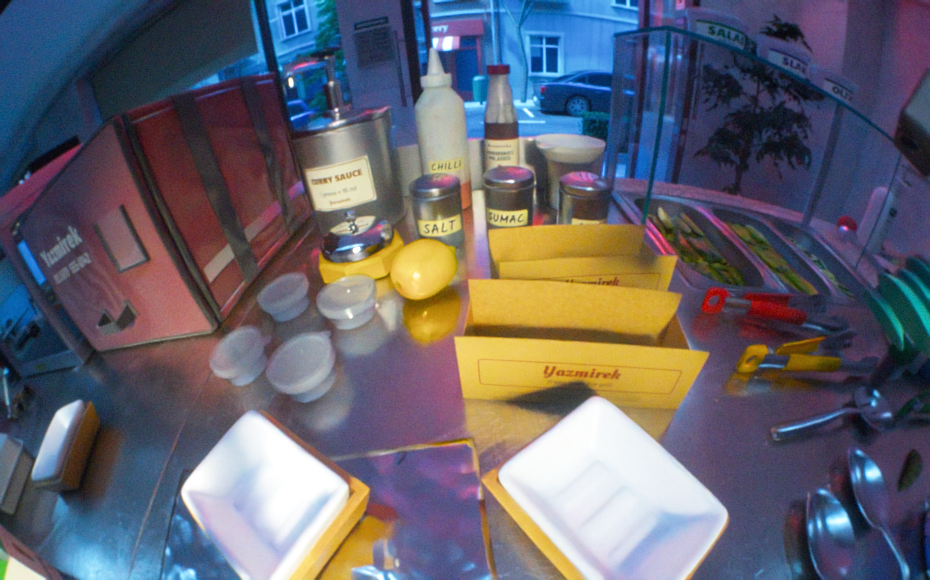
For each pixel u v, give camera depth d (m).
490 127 0.439
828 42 0.602
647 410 0.260
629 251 0.362
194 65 1.238
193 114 0.245
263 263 0.460
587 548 0.176
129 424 0.284
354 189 0.432
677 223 0.554
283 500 0.205
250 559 0.162
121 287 0.299
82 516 0.202
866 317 0.328
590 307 0.278
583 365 0.235
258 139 0.382
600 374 0.240
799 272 0.446
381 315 0.359
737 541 0.183
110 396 0.319
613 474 0.205
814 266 0.414
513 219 0.413
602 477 0.203
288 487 0.209
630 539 0.175
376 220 0.402
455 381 0.293
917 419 0.201
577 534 0.183
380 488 0.234
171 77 1.237
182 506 0.222
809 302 0.327
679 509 0.176
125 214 0.222
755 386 0.265
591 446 0.217
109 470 0.242
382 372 0.305
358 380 0.301
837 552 0.150
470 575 0.193
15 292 1.789
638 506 0.190
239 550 0.163
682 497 0.174
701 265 0.440
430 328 0.339
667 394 0.247
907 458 0.178
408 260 0.326
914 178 0.627
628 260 0.294
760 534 0.182
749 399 0.257
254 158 0.386
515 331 0.311
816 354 0.285
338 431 0.267
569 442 0.205
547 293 0.274
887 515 0.145
